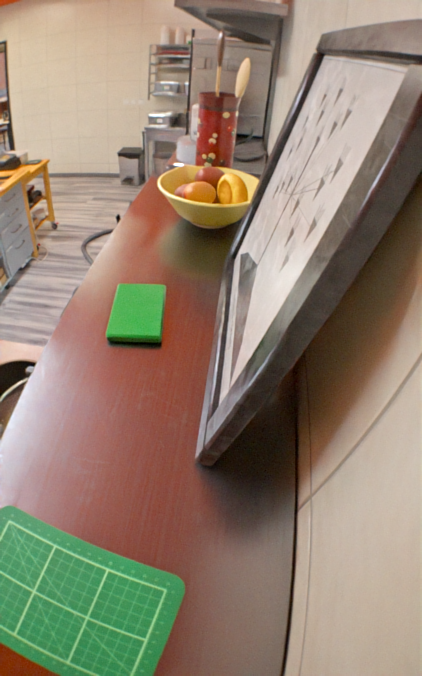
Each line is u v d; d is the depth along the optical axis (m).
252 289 0.347
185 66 3.313
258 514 0.292
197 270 0.539
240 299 0.389
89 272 0.523
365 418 0.203
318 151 0.250
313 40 0.414
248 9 0.611
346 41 0.200
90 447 0.329
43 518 0.271
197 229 0.627
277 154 0.391
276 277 0.277
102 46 3.397
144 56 3.497
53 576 0.232
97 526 0.274
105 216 3.911
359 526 0.172
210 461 0.314
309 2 0.420
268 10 0.606
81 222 3.803
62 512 0.278
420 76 0.098
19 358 1.256
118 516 0.283
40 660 0.171
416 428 0.141
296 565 0.260
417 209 0.159
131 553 0.259
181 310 0.474
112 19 3.112
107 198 4.263
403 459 0.146
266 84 1.074
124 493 0.299
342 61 0.230
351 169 0.180
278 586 0.242
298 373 0.407
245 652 0.198
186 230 0.622
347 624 0.139
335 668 0.124
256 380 0.227
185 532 0.277
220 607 0.229
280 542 0.272
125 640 0.199
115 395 0.375
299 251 0.239
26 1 2.789
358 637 0.121
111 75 3.700
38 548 0.248
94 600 0.222
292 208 0.285
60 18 3.056
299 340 0.197
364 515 0.171
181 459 0.328
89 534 0.267
